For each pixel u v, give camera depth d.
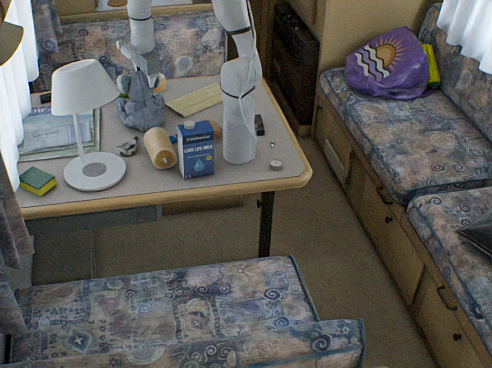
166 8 2.543
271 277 1.788
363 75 2.688
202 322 1.639
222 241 2.534
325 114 2.902
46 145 1.835
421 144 2.339
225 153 1.801
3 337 1.563
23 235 1.328
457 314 1.812
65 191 1.678
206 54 2.598
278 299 1.715
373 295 2.294
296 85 3.043
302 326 1.194
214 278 1.783
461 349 1.802
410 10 2.801
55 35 2.377
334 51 2.865
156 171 1.762
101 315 1.650
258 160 1.815
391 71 2.575
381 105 2.559
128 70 2.554
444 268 1.853
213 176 1.746
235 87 1.629
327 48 2.847
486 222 1.801
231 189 1.708
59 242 2.251
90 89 1.502
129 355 1.131
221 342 1.161
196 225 2.613
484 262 1.790
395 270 2.276
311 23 2.899
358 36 2.838
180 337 1.587
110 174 1.718
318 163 3.004
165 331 1.602
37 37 2.216
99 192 1.677
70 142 1.852
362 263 2.437
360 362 1.180
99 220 1.740
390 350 2.077
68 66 1.561
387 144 2.331
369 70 2.678
